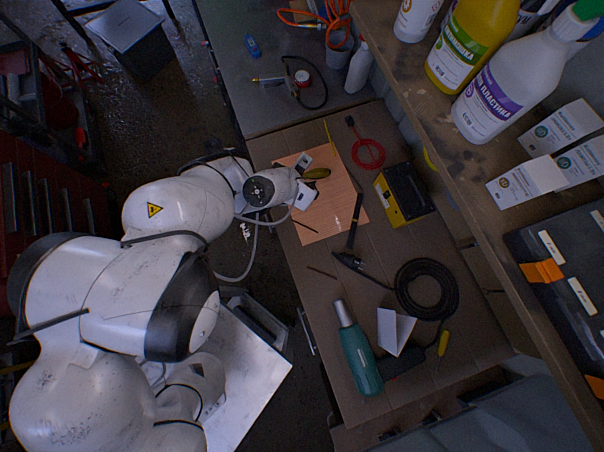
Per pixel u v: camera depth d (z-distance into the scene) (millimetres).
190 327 256
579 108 386
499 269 413
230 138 1951
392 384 734
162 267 274
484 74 394
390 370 696
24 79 1481
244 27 1118
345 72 1052
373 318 781
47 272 255
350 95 1022
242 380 754
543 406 744
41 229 1112
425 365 749
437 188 839
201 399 589
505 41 442
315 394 1497
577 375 366
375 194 888
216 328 792
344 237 848
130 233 300
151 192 303
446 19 513
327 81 1040
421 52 522
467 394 827
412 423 819
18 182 1042
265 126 985
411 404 833
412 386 732
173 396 519
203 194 352
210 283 290
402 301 789
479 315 783
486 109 407
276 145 940
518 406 772
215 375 713
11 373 1262
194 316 259
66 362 250
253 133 989
